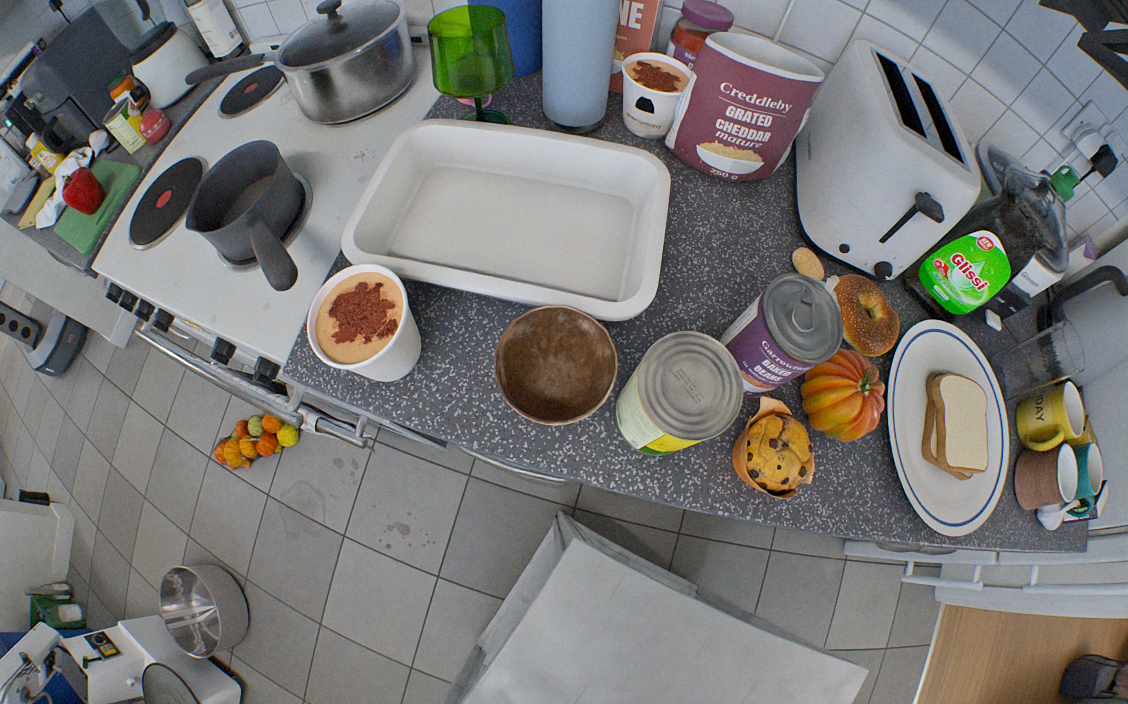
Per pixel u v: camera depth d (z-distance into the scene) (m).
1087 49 0.057
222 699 0.725
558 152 0.414
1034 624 0.865
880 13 0.335
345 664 0.960
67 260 0.425
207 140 0.517
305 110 0.479
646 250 0.358
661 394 0.269
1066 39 0.172
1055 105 0.259
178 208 0.453
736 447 0.338
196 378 1.269
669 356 0.279
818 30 0.405
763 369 0.310
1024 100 0.294
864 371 0.312
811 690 0.348
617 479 0.344
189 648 0.779
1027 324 0.417
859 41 0.333
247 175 0.438
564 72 0.391
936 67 0.353
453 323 0.391
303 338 0.382
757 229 0.441
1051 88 0.245
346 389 0.365
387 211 0.402
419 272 0.344
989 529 0.310
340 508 1.146
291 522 1.116
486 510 1.168
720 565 1.114
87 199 0.412
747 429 0.314
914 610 1.004
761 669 0.366
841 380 0.313
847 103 0.333
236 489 1.136
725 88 0.348
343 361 0.296
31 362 1.013
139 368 1.268
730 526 1.157
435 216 0.428
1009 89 0.300
